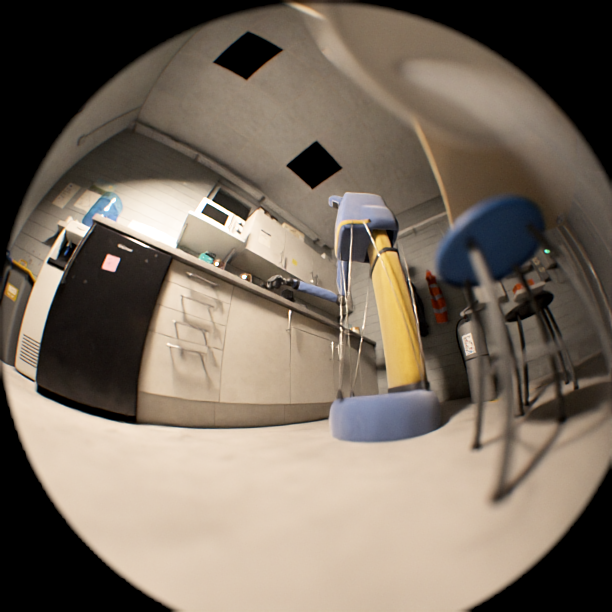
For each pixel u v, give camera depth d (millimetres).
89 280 407
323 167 2105
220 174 1853
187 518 119
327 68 774
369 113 1333
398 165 2003
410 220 2660
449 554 57
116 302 521
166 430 557
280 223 2754
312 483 299
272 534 132
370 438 610
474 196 421
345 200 1209
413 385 759
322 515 183
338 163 2045
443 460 309
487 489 137
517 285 1324
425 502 172
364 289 2921
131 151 805
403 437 576
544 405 335
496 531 52
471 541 60
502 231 256
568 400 227
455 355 1820
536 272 1264
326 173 2197
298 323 1499
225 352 963
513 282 1484
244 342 1078
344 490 262
